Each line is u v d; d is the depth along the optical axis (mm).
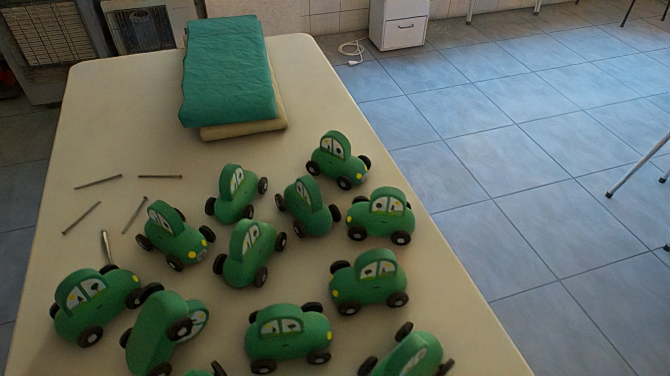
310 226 630
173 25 2096
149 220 617
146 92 927
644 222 1666
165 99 909
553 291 1438
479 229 1629
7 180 1785
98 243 633
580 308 1394
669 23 3009
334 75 989
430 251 630
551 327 1345
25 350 516
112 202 692
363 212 632
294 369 504
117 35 2166
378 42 2632
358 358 514
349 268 562
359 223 632
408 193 716
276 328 479
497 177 1840
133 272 597
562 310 1388
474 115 2170
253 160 771
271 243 608
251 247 578
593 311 1387
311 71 1001
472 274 1483
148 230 610
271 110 784
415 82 2392
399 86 2359
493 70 2501
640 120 2158
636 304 1407
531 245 1577
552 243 1585
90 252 621
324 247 633
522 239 1597
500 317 1367
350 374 501
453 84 2383
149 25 2040
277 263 611
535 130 2085
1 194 1726
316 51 1072
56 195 702
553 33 2868
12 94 2249
